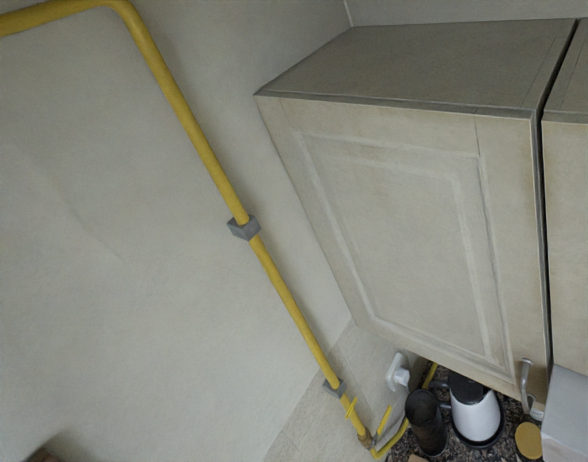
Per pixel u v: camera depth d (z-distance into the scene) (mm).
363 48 798
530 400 785
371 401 1160
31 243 471
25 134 459
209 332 684
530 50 619
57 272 494
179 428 650
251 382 771
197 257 655
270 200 780
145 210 579
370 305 964
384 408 1230
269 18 746
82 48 499
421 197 638
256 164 745
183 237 632
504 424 1254
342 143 675
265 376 801
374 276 860
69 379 513
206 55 643
